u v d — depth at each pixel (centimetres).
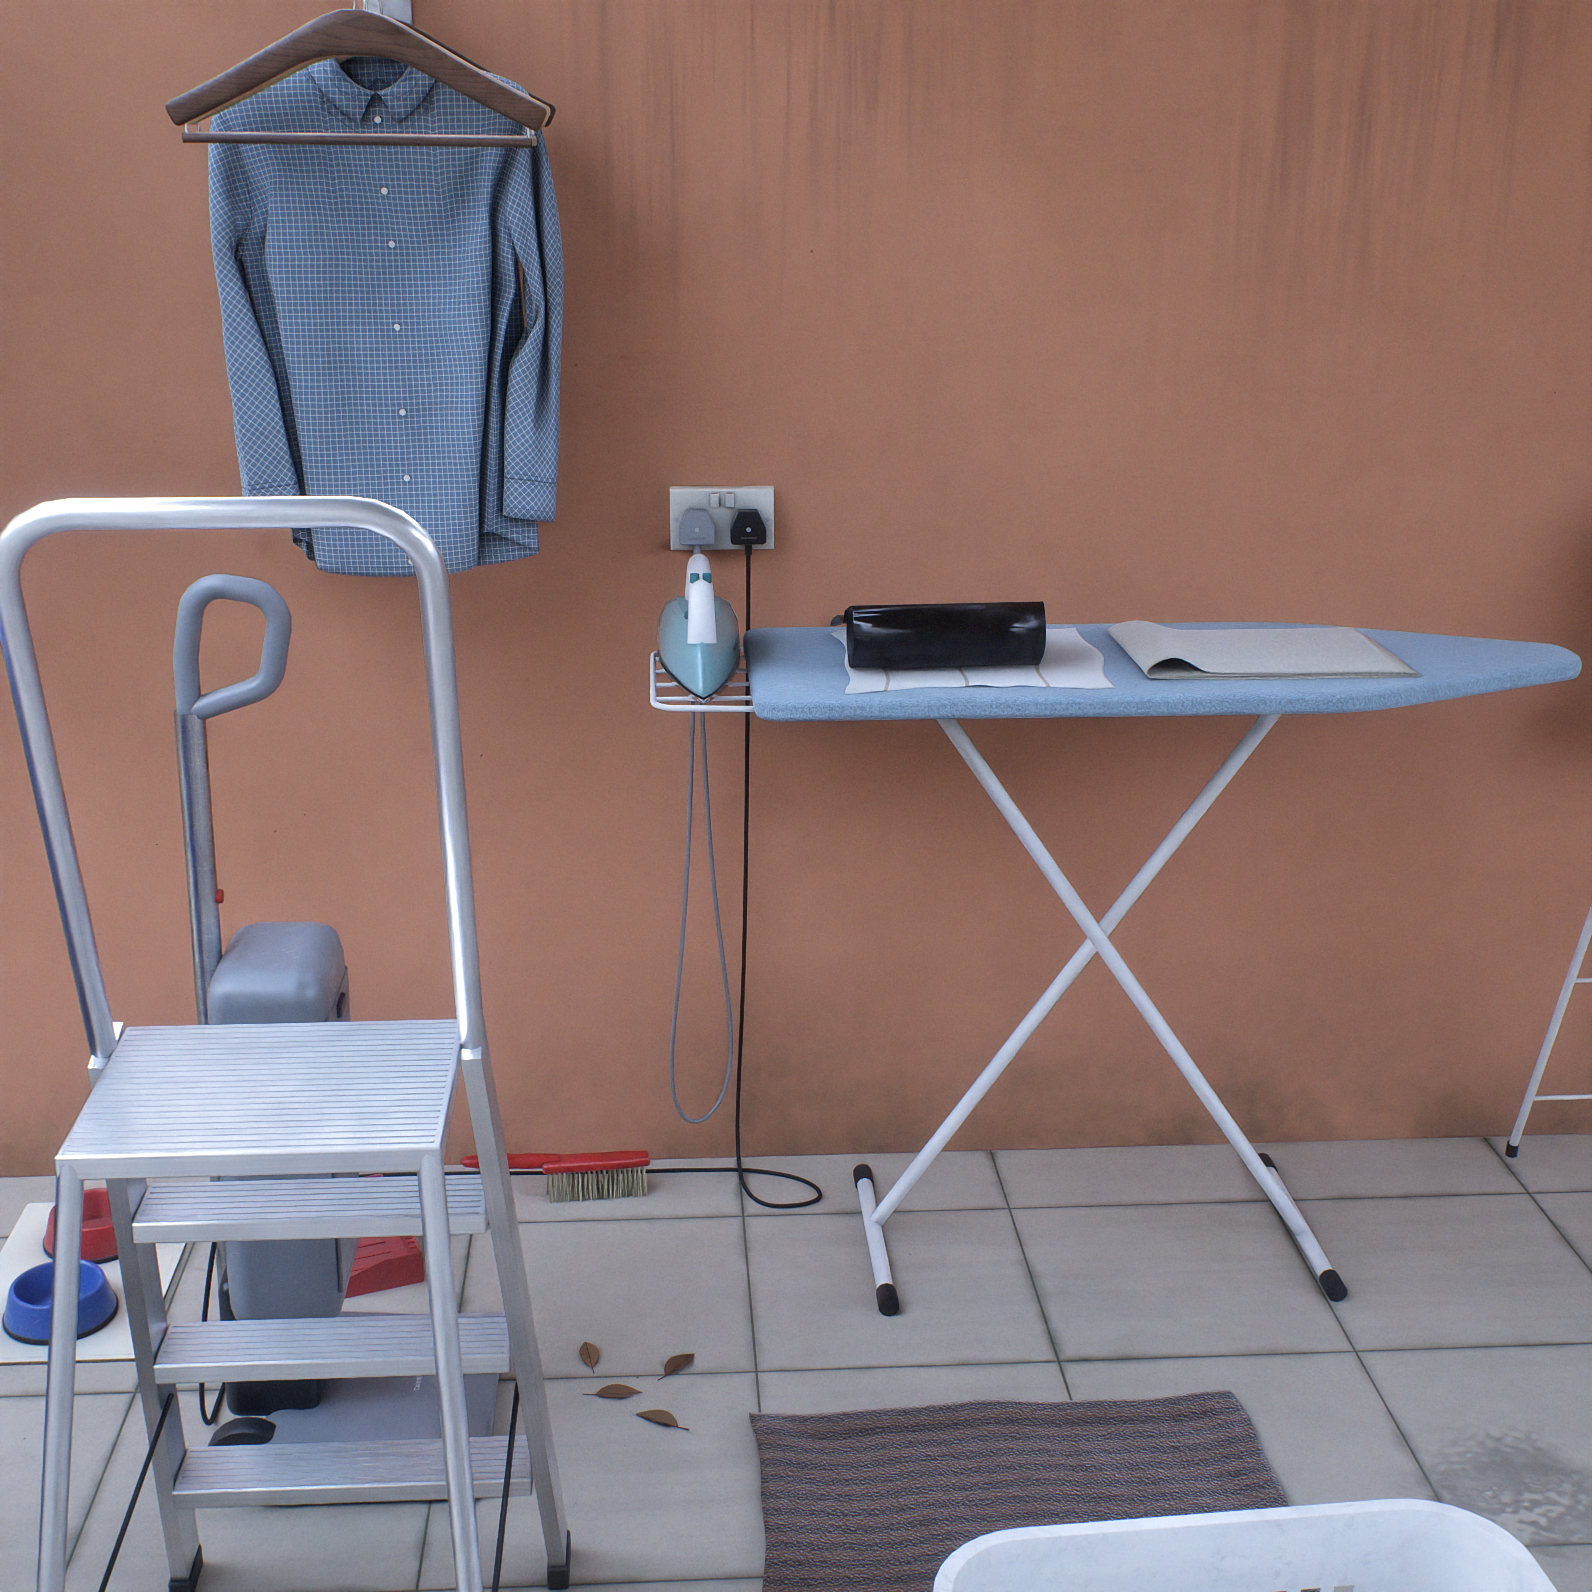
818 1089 326.6
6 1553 239.9
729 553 298.9
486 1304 289.5
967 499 298.6
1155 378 294.9
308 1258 242.7
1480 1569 203.5
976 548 301.0
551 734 305.7
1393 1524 206.5
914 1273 297.5
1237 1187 321.2
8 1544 241.4
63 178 277.2
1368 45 282.5
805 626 303.0
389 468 272.8
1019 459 297.3
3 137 275.2
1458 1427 263.7
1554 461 302.4
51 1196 317.2
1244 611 306.5
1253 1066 330.2
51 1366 168.4
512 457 272.2
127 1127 172.6
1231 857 318.7
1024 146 283.8
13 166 276.4
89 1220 307.7
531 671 302.5
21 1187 319.7
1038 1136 331.7
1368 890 321.9
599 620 300.8
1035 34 279.4
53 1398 168.4
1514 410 299.6
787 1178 323.4
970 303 290.0
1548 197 290.5
